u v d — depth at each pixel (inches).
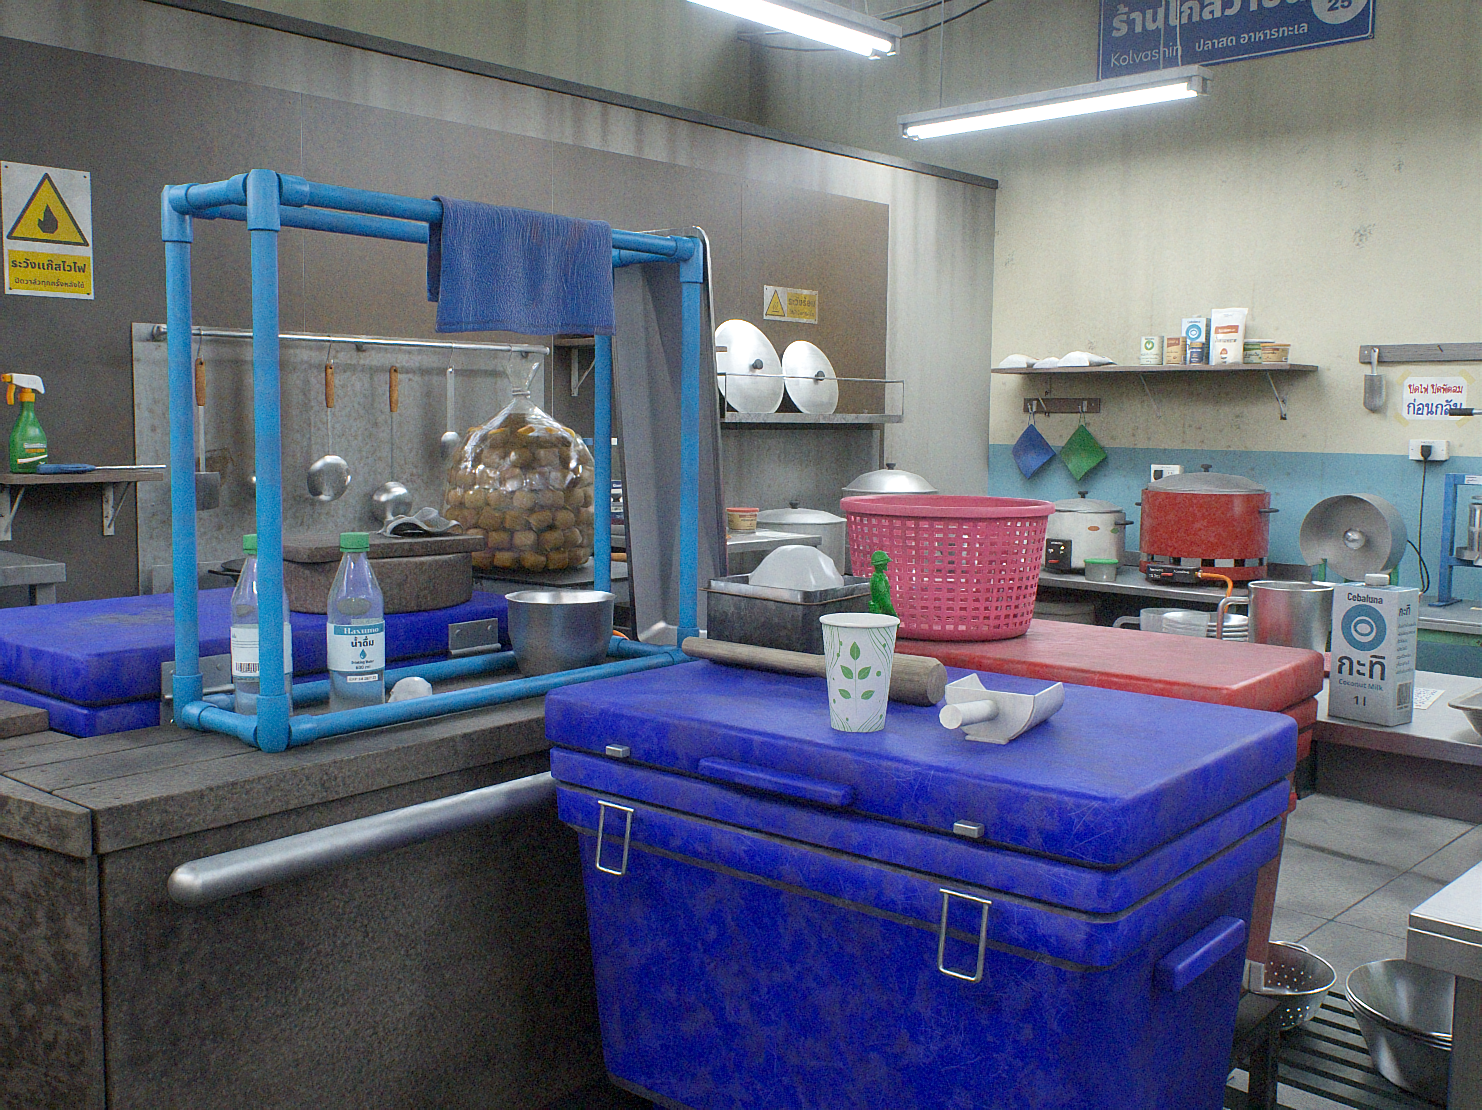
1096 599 220.91
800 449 209.13
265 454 59.13
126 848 52.61
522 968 69.07
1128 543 228.27
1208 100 214.82
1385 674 75.59
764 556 188.25
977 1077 50.92
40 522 132.00
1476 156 189.74
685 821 58.01
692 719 57.25
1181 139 218.13
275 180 58.36
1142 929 48.55
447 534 83.69
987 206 239.92
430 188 160.06
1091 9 227.29
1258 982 72.17
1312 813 173.09
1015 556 76.95
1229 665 71.08
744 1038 58.08
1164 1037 52.96
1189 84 181.99
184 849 54.83
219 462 143.96
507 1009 68.49
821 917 54.63
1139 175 223.26
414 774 62.67
